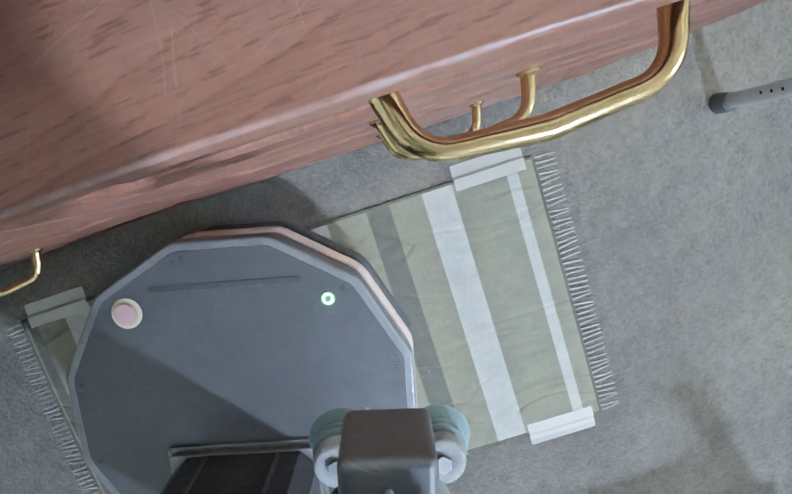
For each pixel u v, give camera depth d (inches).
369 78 6.27
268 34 6.17
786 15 38.29
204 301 30.94
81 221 18.87
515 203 40.25
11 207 6.49
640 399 43.33
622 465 44.34
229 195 40.16
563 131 8.34
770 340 42.61
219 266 30.59
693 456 44.31
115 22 6.12
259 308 31.04
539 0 6.14
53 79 6.22
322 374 31.78
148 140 6.36
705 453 44.28
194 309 31.01
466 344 42.12
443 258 40.92
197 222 40.48
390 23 6.17
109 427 32.25
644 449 44.11
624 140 39.76
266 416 32.20
